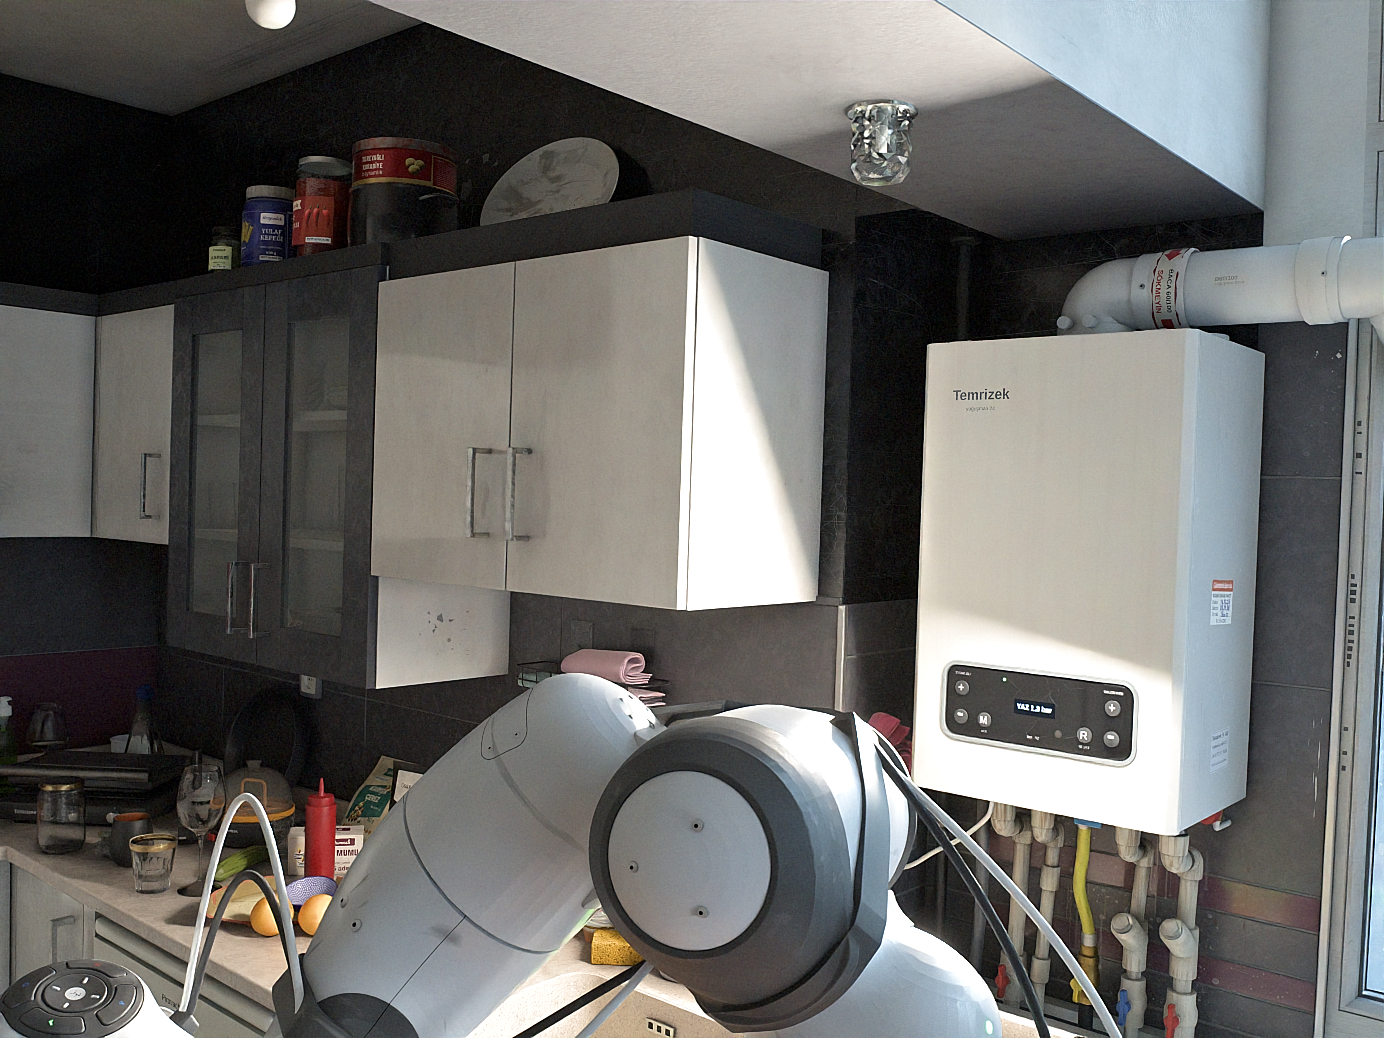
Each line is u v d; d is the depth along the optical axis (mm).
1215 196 1693
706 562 1730
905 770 615
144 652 3316
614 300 1770
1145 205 1759
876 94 1319
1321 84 1720
